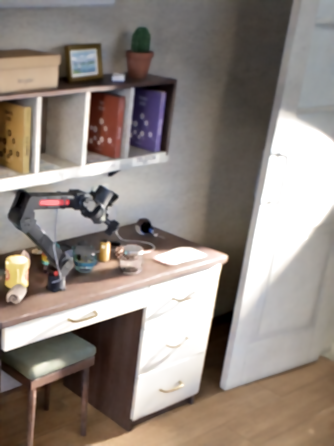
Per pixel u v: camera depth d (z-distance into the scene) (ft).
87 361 9.537
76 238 10.220
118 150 9.198
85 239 10.193
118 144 9.155
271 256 10.492
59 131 9.047
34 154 8.401
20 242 9.812
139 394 10.007
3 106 8.447
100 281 8.877
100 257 9.435
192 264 9.451
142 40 8.927
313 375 11.885
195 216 11.770
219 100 10.962
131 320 9.625
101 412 10.752
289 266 10.781
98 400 10.734
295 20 8.757
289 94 9.206
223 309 13.364
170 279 9.351
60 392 11.226
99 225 10.564
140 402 10.100
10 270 8.534
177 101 10.450
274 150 9.518
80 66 8.736
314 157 10.054
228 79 10.887
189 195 11.466
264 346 11.341
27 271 8.607
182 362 10.301
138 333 9.577
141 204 10.902
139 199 10.832
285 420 10.691
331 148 10.148
